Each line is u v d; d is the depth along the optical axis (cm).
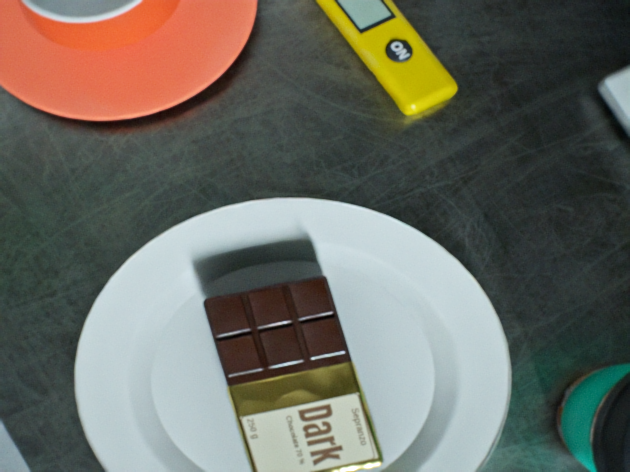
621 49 52.6
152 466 48.6
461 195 51.7
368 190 51.7
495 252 51.4
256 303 47.4
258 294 47.4
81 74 50.5
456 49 52.5
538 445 50.4
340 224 49.8
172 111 52.0
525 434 50.4
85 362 48.8
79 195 51.5
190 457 49.6
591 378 47.2
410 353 50.3
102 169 51.7
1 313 50.9
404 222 51.5
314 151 51.9
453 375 49.5
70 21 44.1
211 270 50.2
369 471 49.6
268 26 52.6
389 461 49.6
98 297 49.0
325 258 50.4
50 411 50.4
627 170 51.9
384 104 52.2
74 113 50.1
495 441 48.4
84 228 51.4
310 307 47.4
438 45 52.5
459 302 49.5
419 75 50.5
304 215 49.8
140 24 46.2
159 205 51.5
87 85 50.4
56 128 51.9
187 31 50.8
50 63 50.6
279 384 47.0
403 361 50.2
